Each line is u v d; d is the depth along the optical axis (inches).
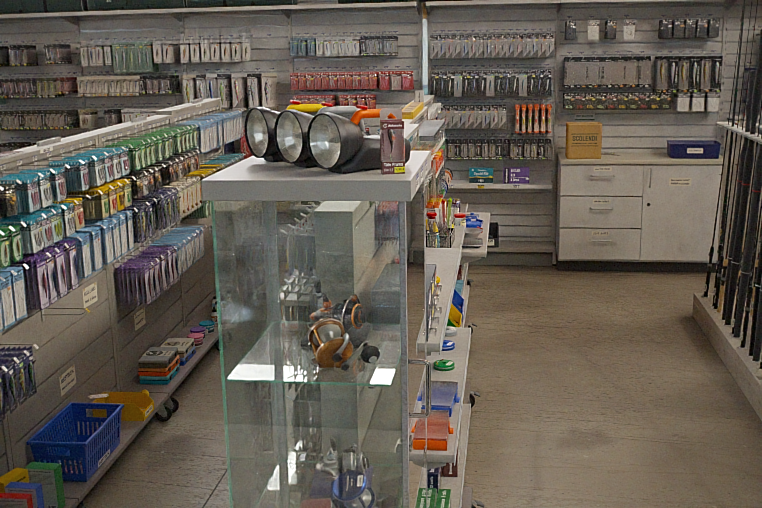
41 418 142.34
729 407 173.81
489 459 154.75
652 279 266.15
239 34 290.17
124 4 283.28
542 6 275.90
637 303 242.71
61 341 149.39
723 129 276.82
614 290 255.52
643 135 280.45
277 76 291.58
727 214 209.97
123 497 143.91
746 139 196.46
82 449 136.32
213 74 286.85
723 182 222.05
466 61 282.62
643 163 264.31
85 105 302.23
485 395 182.54
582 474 148.64
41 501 123.80
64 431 147.98
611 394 181.59
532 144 277.98
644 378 189.63
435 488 97.59
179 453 159.21
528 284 263.53
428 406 70.12
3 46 298.56
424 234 80.98
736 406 174.19
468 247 176.45
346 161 67.24
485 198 291.45
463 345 120.40
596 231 271.41
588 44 276.59
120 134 174.09
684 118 277.65
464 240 179.29
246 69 292.41
